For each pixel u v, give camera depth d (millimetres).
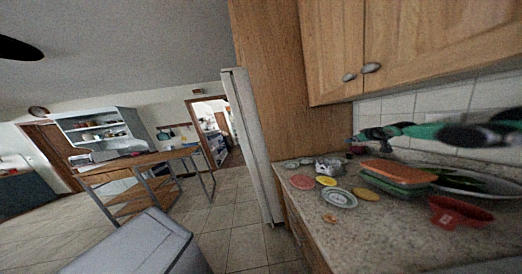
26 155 1960
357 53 317
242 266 713
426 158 426
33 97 1532
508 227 220
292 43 558
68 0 582
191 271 483
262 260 728
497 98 286
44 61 951
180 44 986
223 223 1046
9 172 2002
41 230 1316
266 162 758
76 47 863
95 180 1007
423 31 205
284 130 671
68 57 947
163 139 2026
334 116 673
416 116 430
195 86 1886
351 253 217
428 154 418
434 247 208
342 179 444
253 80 588
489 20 155
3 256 1043
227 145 3608
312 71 516
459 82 329
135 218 463
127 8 657
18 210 1809
